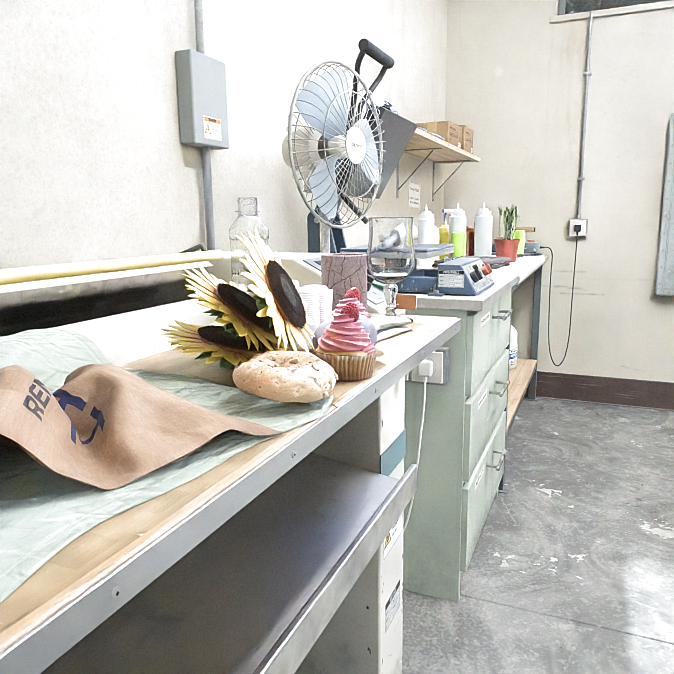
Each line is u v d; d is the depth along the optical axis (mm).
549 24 3293
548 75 3340
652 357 3394
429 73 3228
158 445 407
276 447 444
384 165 1841
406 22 2816
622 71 3199
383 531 918
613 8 3154
